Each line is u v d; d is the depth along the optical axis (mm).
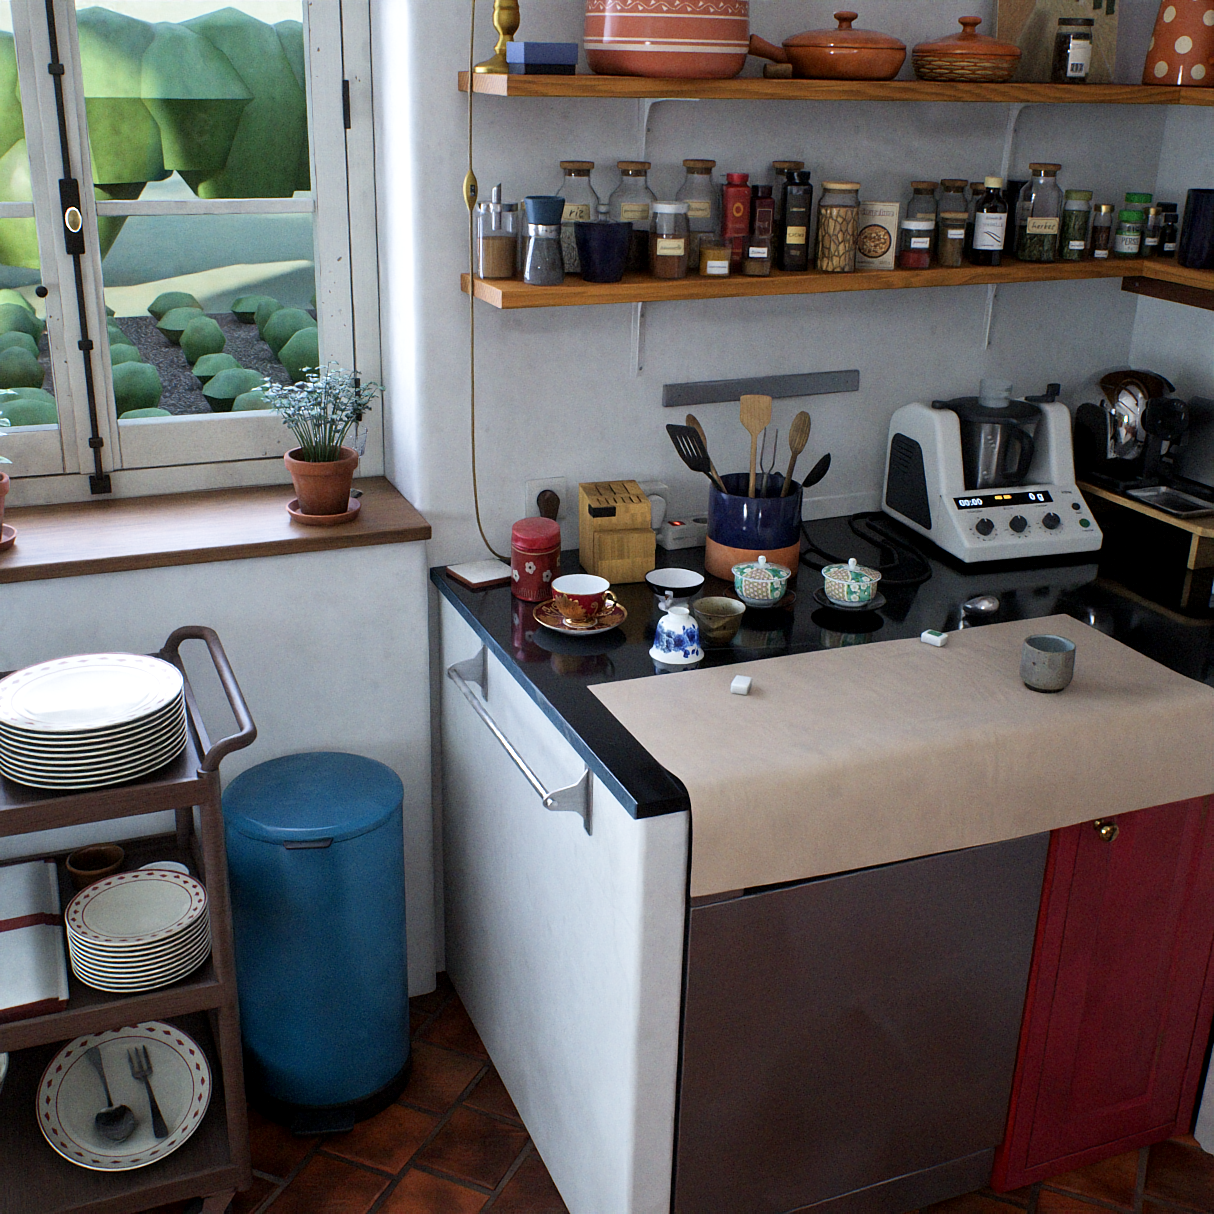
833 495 2927
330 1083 2453
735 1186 2132
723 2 2194
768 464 2839
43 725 1911
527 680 2148
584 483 2595
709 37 2196
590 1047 2114
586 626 2332
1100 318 3078
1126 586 2597
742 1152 2113
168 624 2388
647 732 1990
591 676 2165
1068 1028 2307
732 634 2271
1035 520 2716
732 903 1940
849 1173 2221
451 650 2573
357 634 2525
